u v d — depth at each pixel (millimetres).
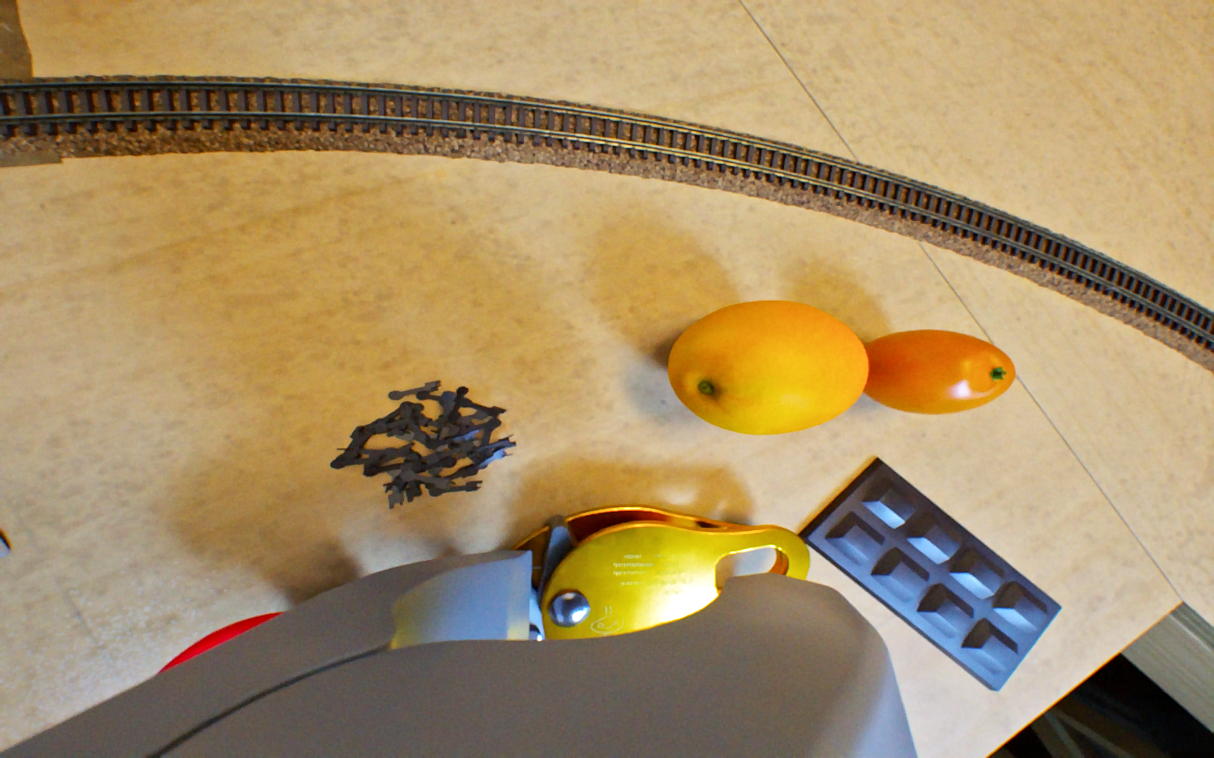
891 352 145
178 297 139
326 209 152
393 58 166
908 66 213
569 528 139
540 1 182
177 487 130
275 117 147
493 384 152
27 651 118
